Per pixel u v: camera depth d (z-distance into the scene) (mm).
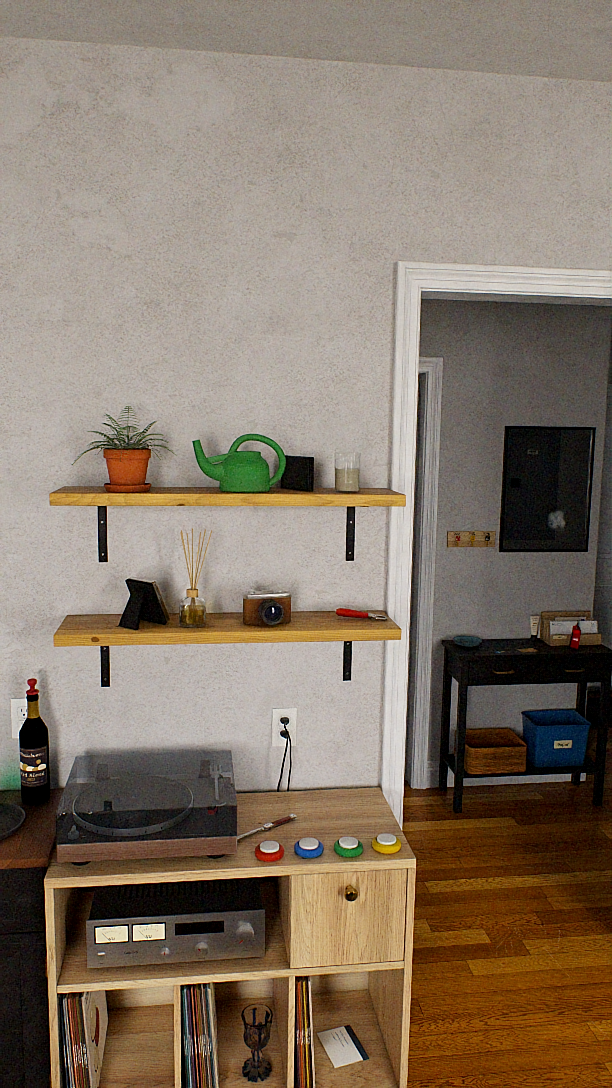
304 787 2390
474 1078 2314
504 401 3959
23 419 2140
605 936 2974
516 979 2735
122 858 1920
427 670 4078
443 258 2225
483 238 2231
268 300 2180
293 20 1905
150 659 2276
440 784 4139
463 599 4075
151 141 2085
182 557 2247
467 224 2220
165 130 2086
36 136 2048
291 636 2092
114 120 2066
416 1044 2440
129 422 2177
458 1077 2317
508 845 3616
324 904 1980
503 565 4077
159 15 1890
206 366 2183
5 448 2145
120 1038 2244
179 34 1983
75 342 2130
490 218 2226
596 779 3995
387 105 2148
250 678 2321
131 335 2146
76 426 2161
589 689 5719
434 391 3892
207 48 2056
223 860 1969
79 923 2161
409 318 2223
